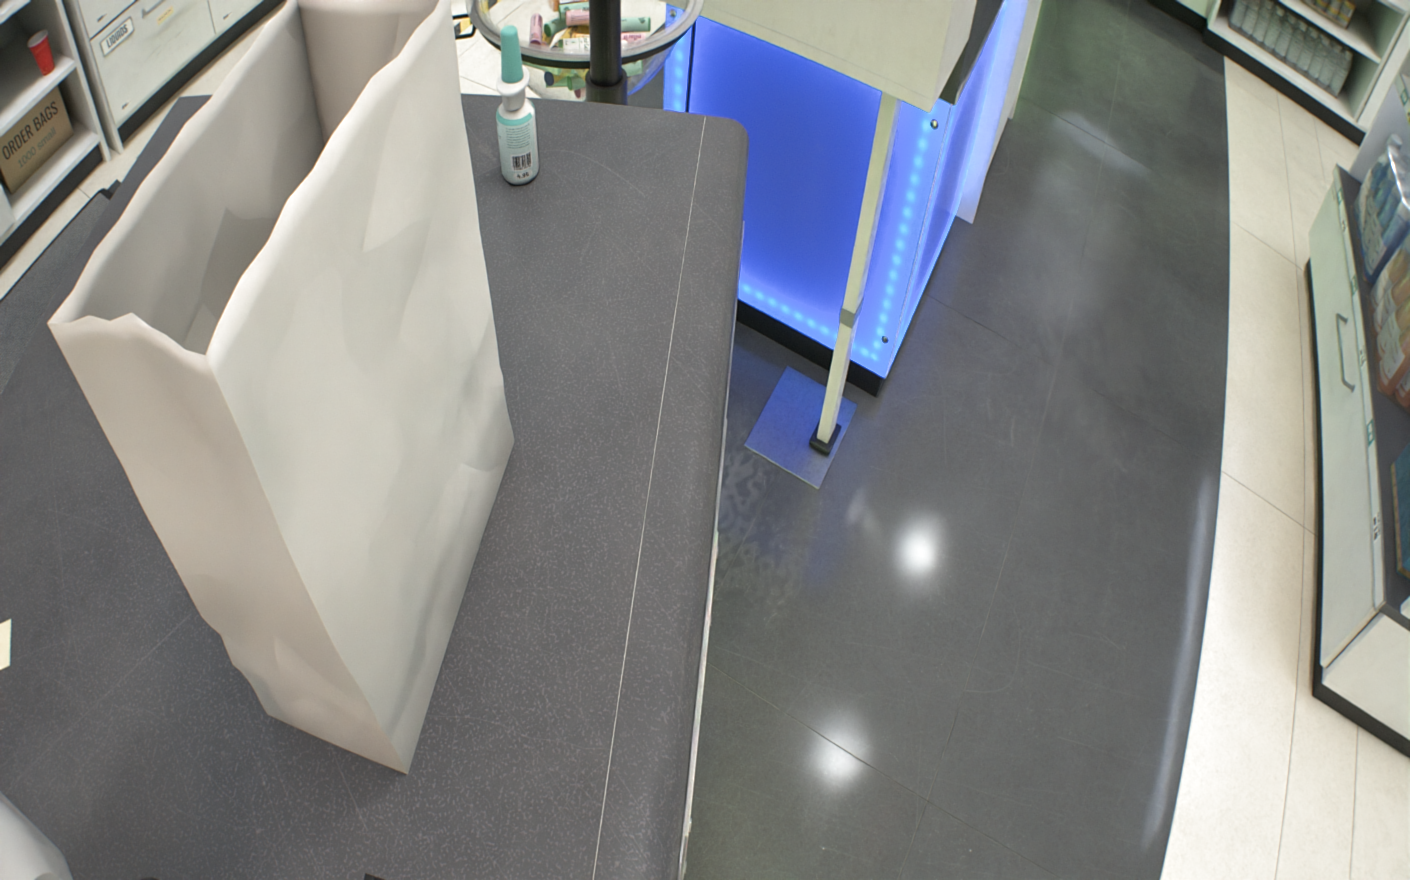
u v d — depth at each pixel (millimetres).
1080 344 2002
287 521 267
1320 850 1299
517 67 577
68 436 496
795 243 1748
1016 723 1479
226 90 290
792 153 1619
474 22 1048
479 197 629
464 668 431
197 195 290
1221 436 1867
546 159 655
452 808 392
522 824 390
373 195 296
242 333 230
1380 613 1261
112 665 411
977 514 1723
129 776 378
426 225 342
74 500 468
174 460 267
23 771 367
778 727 1472
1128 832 1357
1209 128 2659
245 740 399
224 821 374
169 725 397
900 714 1489
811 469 1764
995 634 1577
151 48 2291
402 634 369
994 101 1973
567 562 468
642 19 1163
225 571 307
